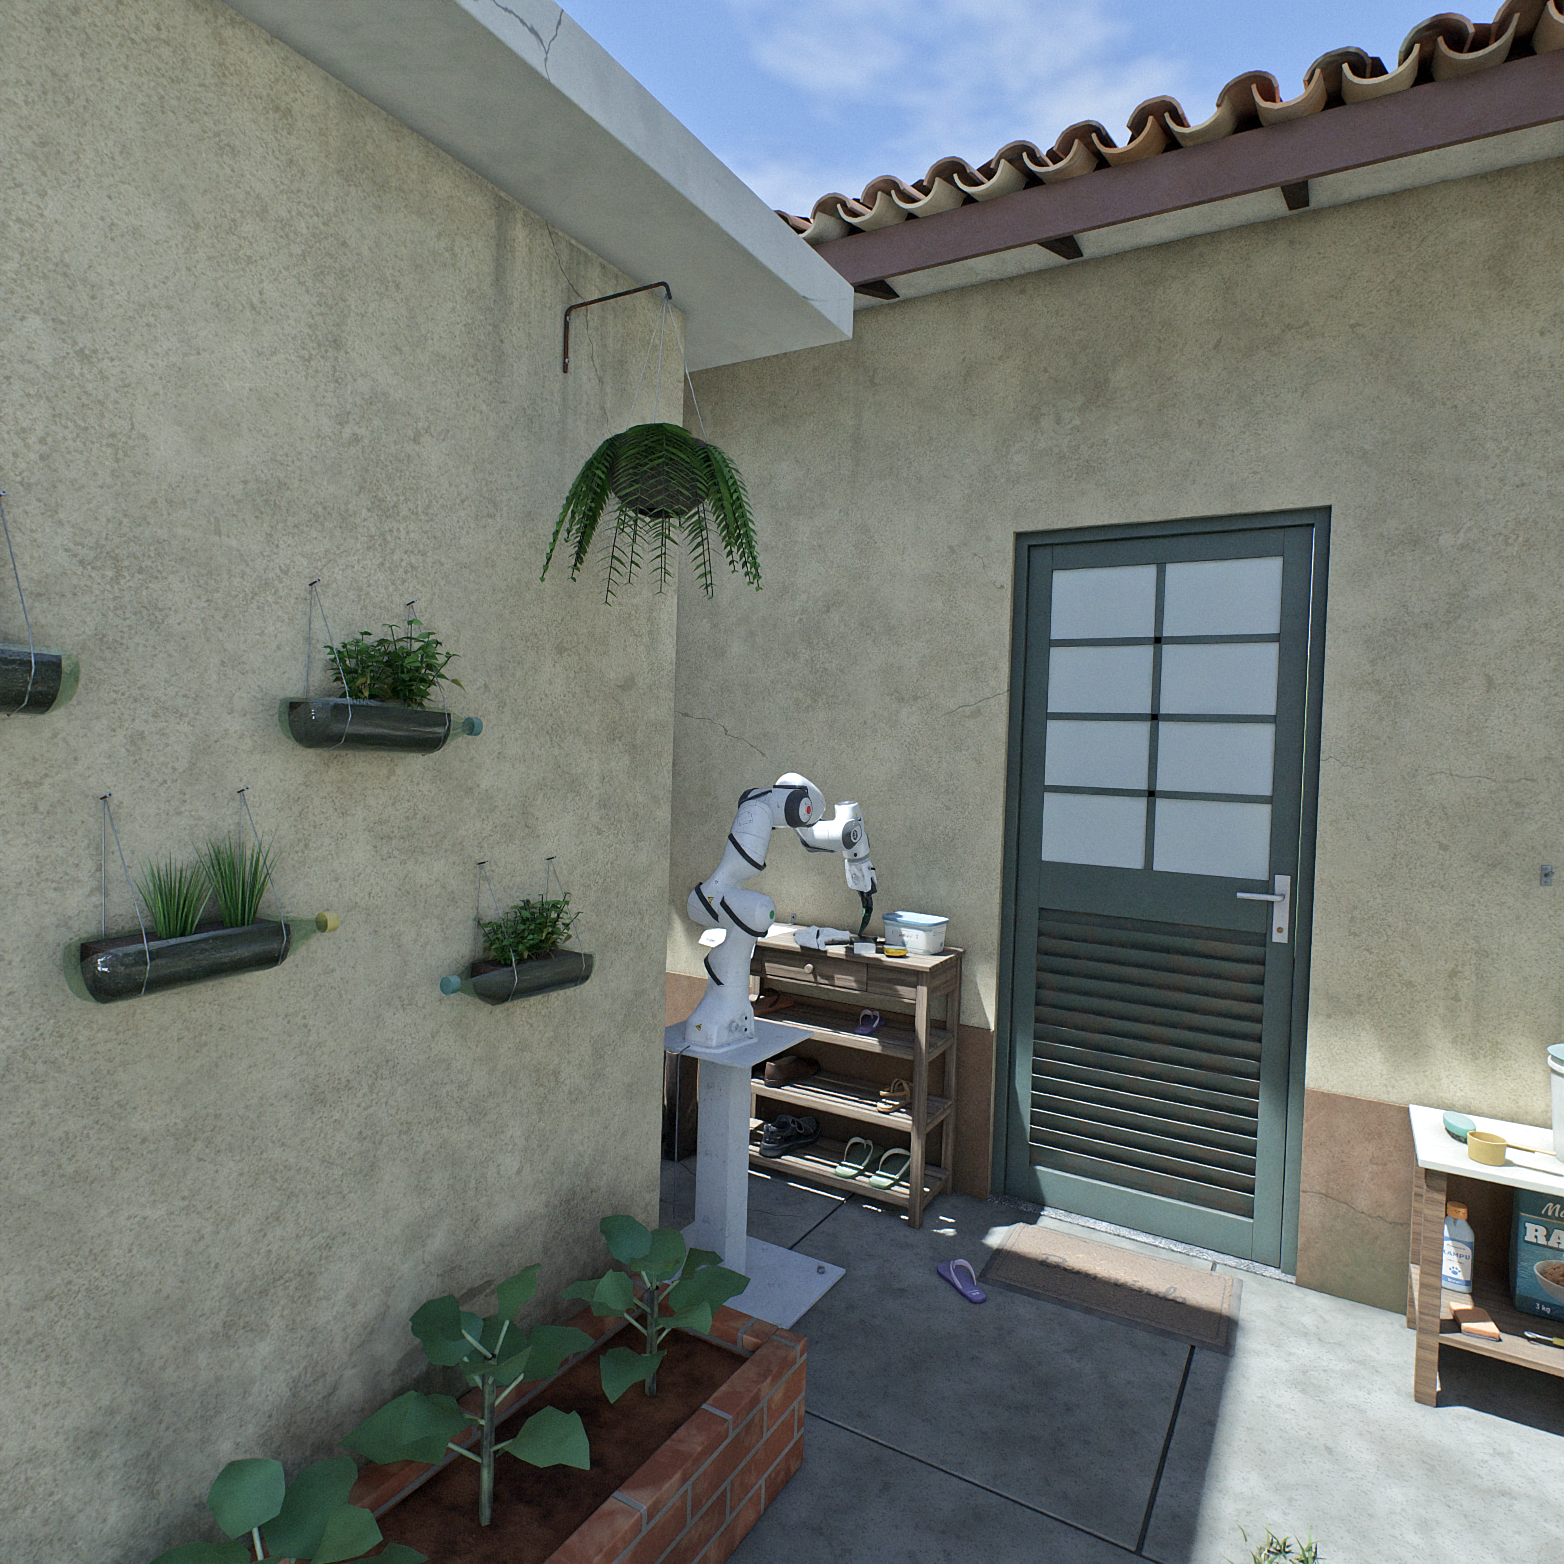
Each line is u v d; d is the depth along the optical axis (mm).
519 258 1742
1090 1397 2169
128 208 1192
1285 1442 2045
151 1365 1271
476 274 1659
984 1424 2070
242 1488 1218
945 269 3025
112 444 1187
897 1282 2610
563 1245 1948
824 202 2698
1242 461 2725
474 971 1695
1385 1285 2551
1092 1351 2336
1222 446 2751
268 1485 1233
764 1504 1807
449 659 1643
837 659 3374
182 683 1270
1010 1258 2734
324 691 1446
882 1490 1878
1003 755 3077
